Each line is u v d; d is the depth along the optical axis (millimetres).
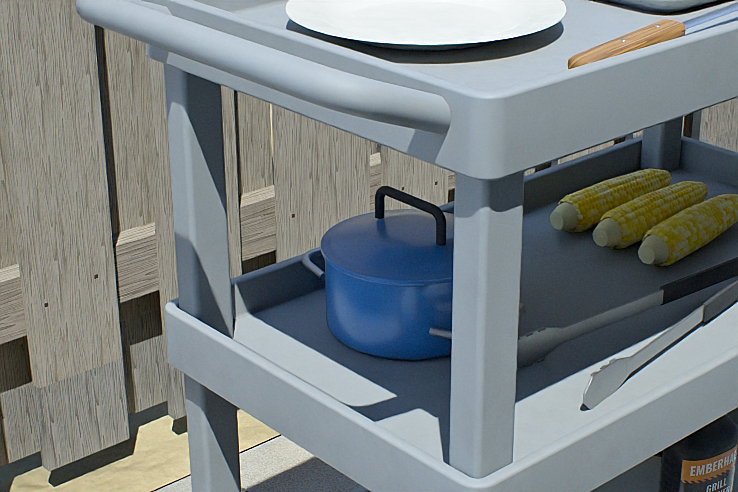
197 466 1481
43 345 1983
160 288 2111
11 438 2066
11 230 1961
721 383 1314
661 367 1377
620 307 1443
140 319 2159
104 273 2016
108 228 1997
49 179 1909
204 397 1436
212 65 1057
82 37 1876
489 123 998
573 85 1039
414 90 997
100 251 2000
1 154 1915
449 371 1373
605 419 1211
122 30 1138
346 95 962
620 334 1442
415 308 1362
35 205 1906
